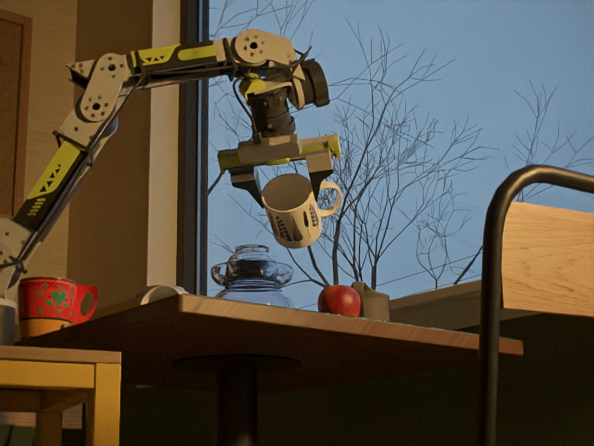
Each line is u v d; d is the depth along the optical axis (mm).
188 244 3078
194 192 3127
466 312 2089
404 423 2187
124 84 1691
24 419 2502
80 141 1605
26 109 3382
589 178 1304
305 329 1591
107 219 3236
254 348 1754
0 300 1529
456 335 1772
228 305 1504
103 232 3243
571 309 1250
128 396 2999
